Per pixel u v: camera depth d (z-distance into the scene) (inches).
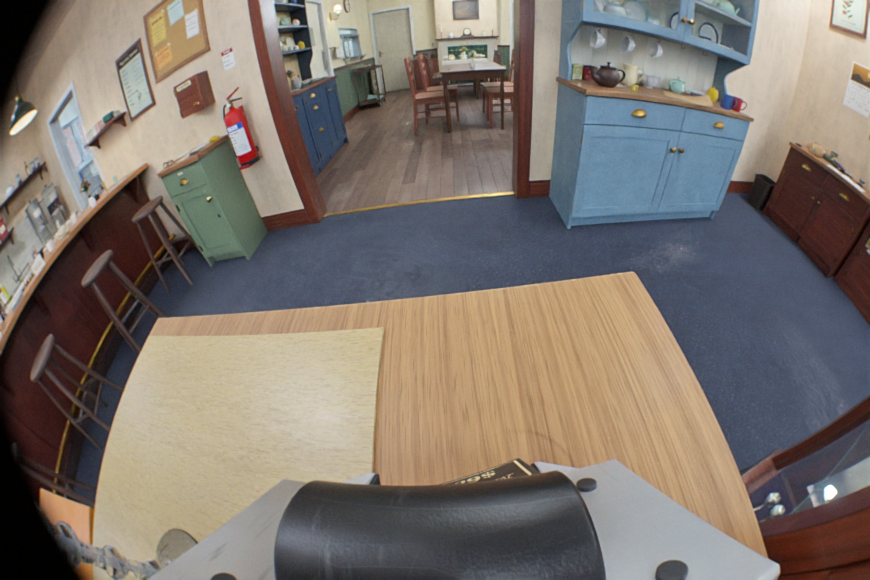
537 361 7.57
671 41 53.72
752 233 72.22
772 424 32.11
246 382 6.50
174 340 7.15
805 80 56.20
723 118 54.20
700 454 5.25
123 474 2.78
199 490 3.79
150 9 21.18
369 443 5.74
